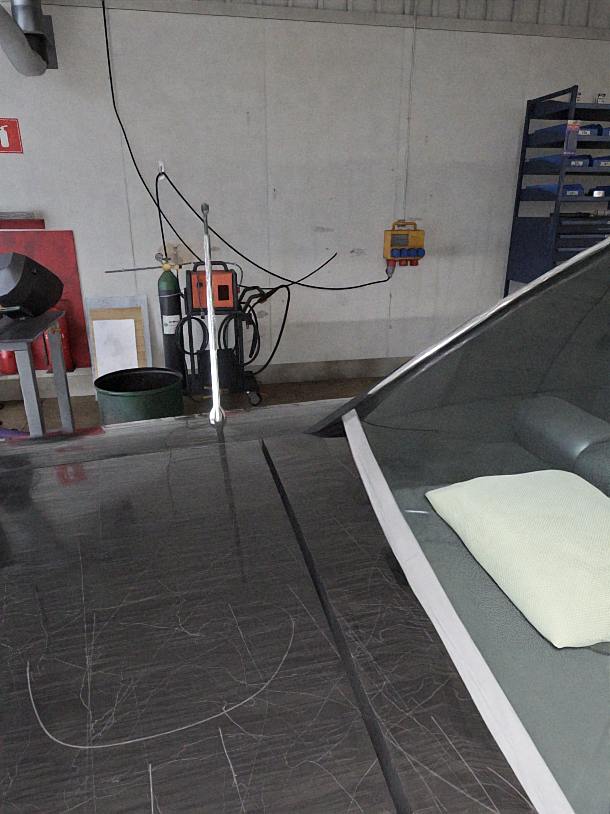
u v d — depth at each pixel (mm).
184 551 509
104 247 3741
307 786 287
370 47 3662
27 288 2356
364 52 3665
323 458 709
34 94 3371
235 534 534
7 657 389
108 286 3831
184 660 376
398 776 291
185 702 342
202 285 3507
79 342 3904
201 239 3852
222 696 345
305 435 810
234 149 3702
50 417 3629
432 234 4179
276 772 295
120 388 2555
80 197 3610
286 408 969
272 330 4176
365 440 711
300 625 403
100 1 3273
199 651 383
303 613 416
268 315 4131
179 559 497
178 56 3457
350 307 4241
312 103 3705
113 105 3475
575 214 3809
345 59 3656
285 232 3953
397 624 396
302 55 3596
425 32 3700
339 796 281
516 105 3984
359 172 3918
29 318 2487
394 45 3688
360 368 4435
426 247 4204
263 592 443
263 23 3492
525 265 4090
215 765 301
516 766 301
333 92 3708
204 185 3739
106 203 3654
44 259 3678
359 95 3748
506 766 301
